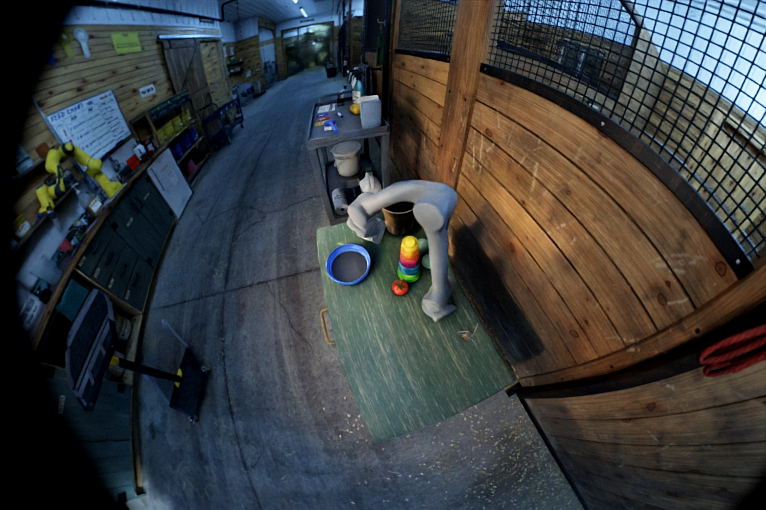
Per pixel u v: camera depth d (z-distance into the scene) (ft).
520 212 2.569
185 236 4.119
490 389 1.762
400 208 3.215
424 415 1.540
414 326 2.217
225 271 3.820
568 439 1.614
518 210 2.594
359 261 2.690
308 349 3.204
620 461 0.706
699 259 0.654
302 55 34.053
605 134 1.263
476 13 1.816
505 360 3.489
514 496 1.385
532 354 2.823
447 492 1.566
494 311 3.712
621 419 0.949
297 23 19.846
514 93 2.029
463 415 2.716
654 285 1.051
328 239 2.877
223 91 9.753
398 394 1.676
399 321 2.238
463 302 2.471
